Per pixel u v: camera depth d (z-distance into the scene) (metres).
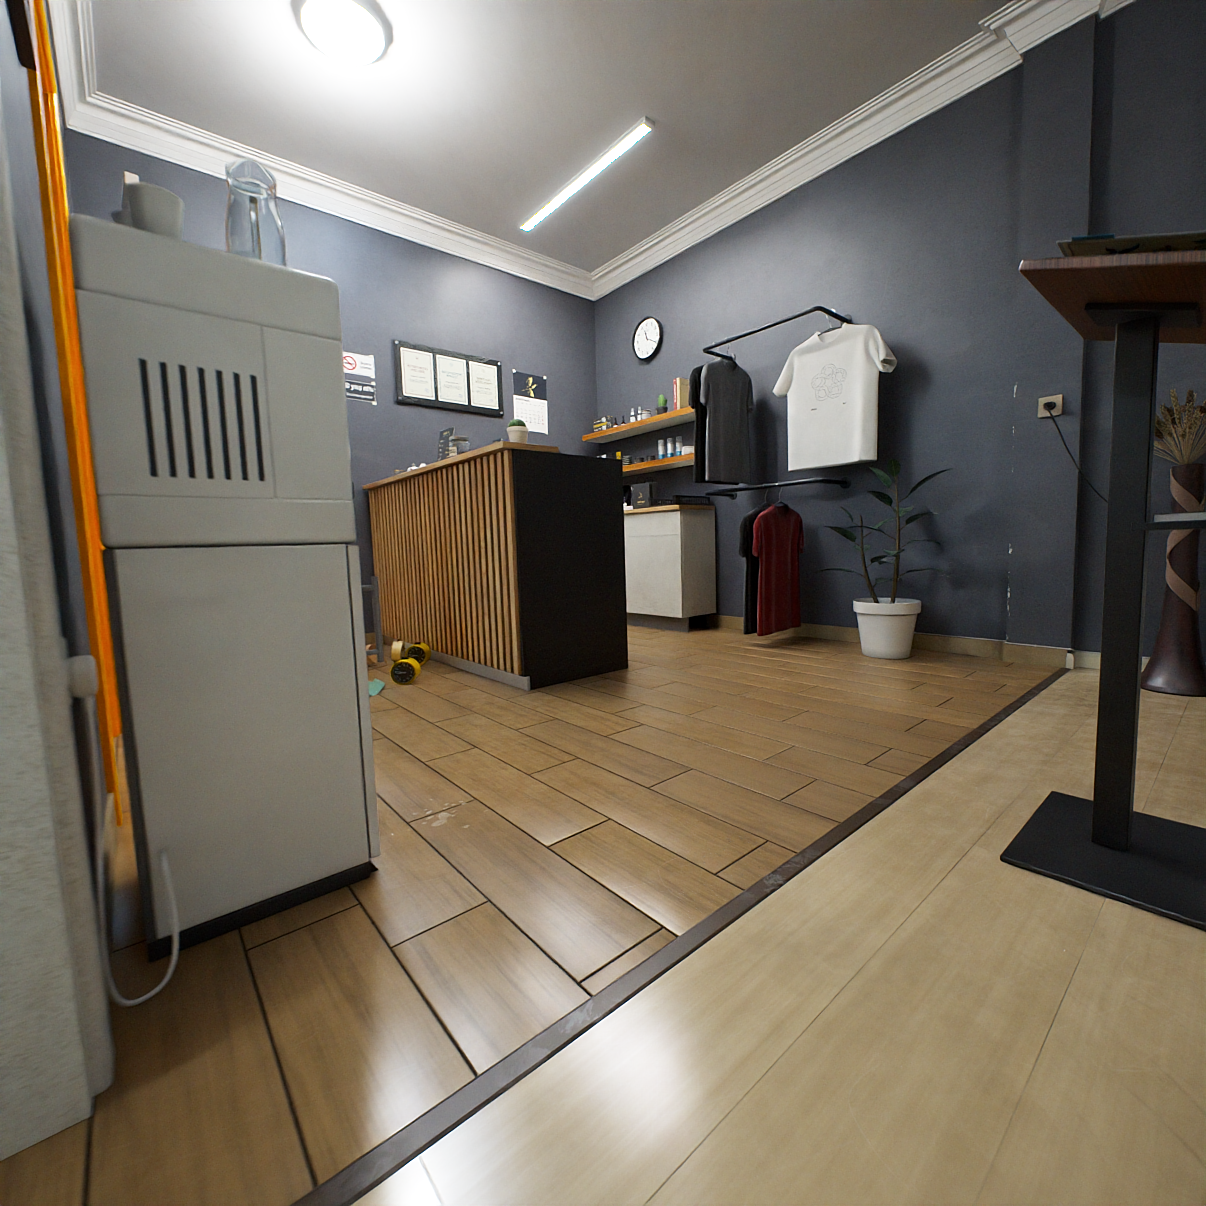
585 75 2.532
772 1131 0.550
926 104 2.630
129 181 2.061
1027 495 2.437
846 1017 0.679
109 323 0.745
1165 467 2.146
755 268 3.424
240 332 0.840
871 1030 0.660
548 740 1.697
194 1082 0.620
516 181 3.254
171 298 0.785
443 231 3.672
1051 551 2.389
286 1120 0.575
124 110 2.607
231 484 0.842
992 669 2.401
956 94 2.546
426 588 2.908
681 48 2.407
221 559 0.839
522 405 4.185
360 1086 0.610
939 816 1.159
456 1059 0.640
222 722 0.849
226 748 0.854
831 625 3.241
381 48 2.318
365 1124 0.569
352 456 3.429
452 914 0.898
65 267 1.727
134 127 2.668
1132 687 0.961
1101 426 2.278
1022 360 2.410
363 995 0.737
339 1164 0.532
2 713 0.529
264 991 0.749
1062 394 2.318
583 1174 0.517
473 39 2.332
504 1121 0.568
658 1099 0.586
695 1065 0.623
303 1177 0.521
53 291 1.121
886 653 2.664
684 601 3.631
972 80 2.488
